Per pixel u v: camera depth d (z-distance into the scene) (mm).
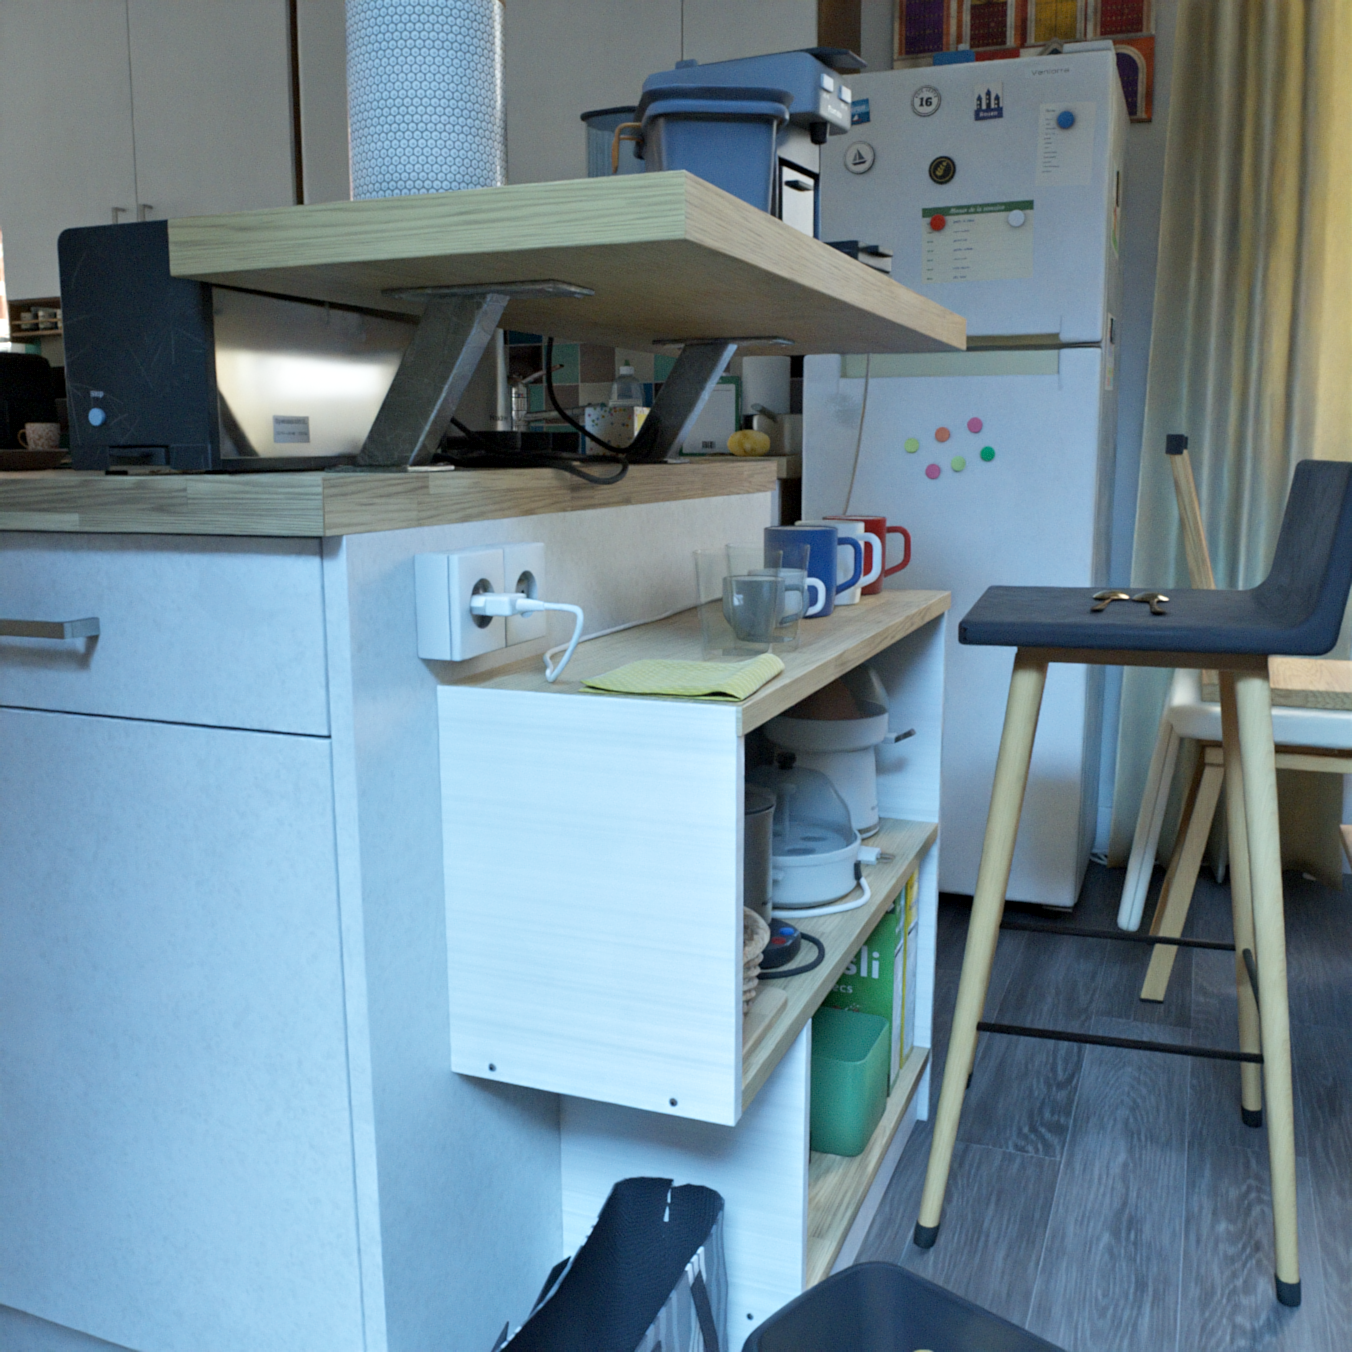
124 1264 1124
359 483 931
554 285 961
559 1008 1048
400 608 989
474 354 1034
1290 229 2595
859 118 2406
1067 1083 1930
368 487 941
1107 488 2654
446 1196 1104
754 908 1263
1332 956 2400
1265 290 2551
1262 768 1390
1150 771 2094
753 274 939
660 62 2803
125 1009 1071
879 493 2510
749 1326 1259
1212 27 2608
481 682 1051
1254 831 1398
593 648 1227
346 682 938
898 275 2431
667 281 977
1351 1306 1407
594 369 3346
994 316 2380
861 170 2420
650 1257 1258
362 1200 1013
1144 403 2883
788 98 1128
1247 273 2652
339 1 3029
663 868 993
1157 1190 1644
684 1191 1219
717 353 1502
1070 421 2361
